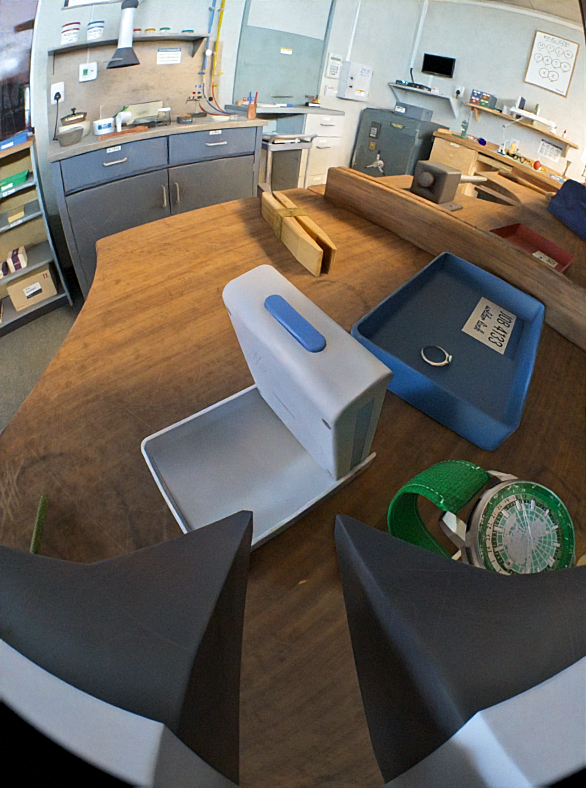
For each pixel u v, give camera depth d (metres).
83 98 1.017
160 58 1.194
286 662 0.071
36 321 1.236
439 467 0.100
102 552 0.086
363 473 0.149
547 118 2.017
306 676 0.067
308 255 0.275
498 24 1.809
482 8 1.797
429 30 2.256
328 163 2.303
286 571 0.105
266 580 0.100
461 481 0.090
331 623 0.089
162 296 0.223
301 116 1.910
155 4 0.930
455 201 0.565
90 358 0.165
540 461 0.163
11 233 1.067
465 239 0.314
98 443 0.127
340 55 2.031
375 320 0.217
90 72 0.928
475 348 0.232
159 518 0.109
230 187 1.554
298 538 0.118
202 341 0.197
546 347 0.257
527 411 0.195
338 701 0.058
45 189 1.139
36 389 0.134
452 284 0.301
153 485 0.120
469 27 1.998
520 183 1.000
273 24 1.517
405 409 0.184
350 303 0.255
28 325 1.199
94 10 0.706
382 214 0.374
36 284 1.176
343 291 0.267
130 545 0.095
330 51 1.971
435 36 2.259
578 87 1.675
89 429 0.130
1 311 1.078
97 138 0.951
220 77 1.562
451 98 2.304
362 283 0.281
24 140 0.778
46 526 0.082
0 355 0.998
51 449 0.113
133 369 0.168
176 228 0.309
